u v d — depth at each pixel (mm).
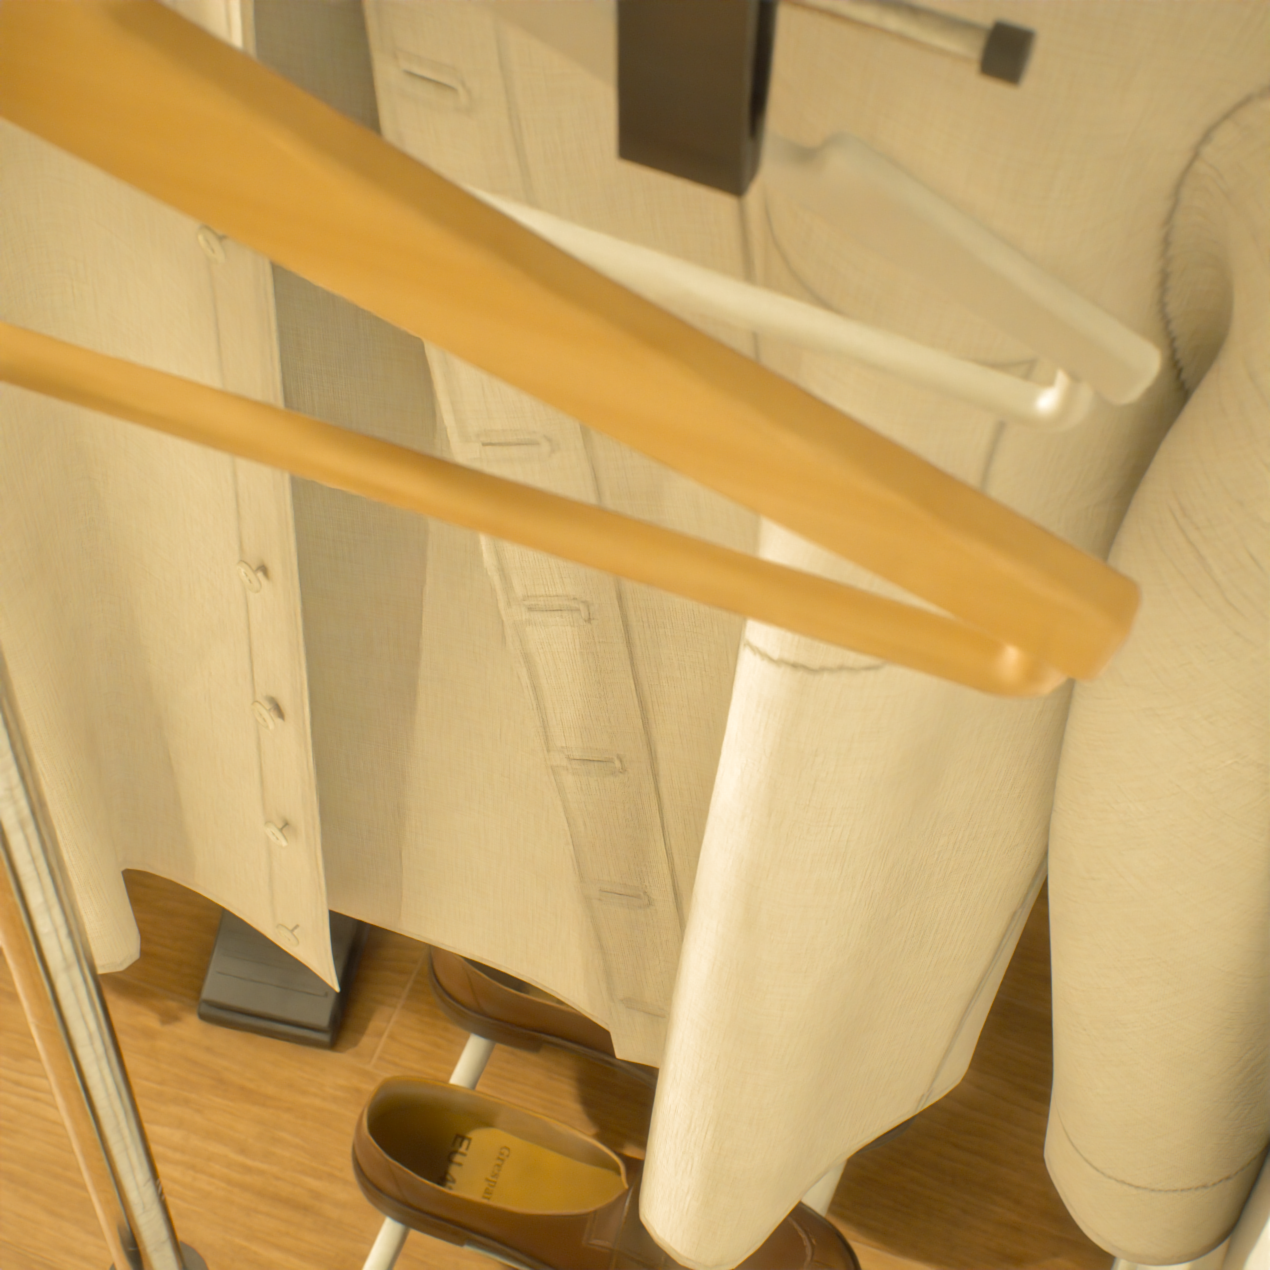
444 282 505
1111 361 542
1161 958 881
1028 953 2050
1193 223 680
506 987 1829
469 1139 1823
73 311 902
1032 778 894
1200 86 623
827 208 541
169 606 1023
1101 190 647
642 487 864
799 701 800
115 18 484
